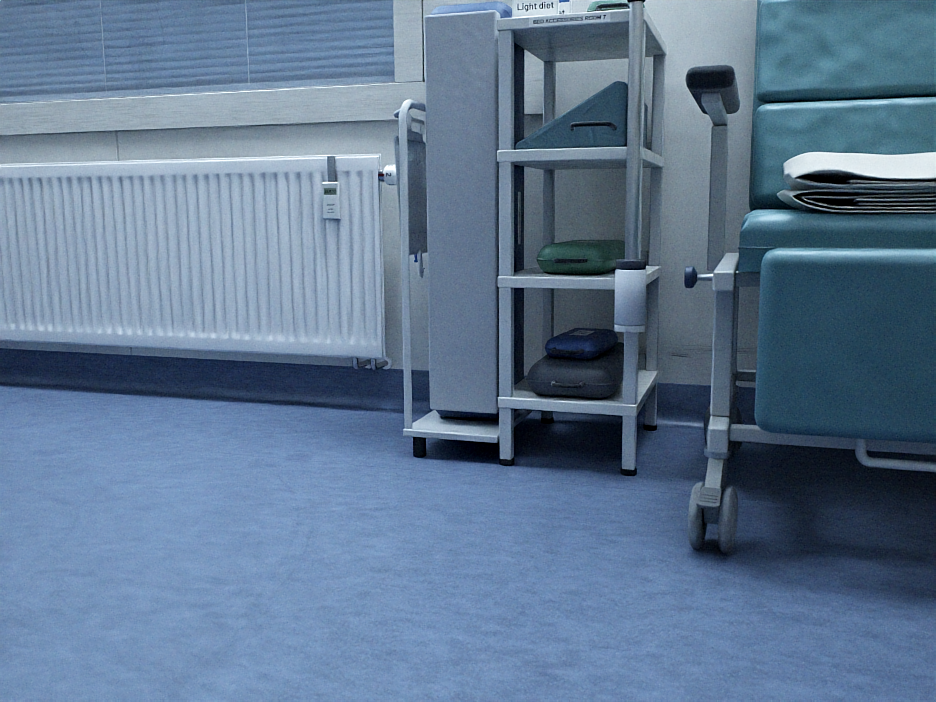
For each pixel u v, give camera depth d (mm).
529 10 1679
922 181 1230
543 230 2048
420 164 1951
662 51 1876
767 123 1699
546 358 1796
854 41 1667
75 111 2464
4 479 1702
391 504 1542
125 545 1361
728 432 1299
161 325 2390
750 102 1939
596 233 2084
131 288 2393
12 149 2564
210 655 1023
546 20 1616
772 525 1428
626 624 1092
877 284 1136
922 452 1256
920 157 1445
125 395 2470
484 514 1489
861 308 1146
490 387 1818
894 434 1158
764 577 1228
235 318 2315
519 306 1892
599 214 2076
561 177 2090
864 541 1358
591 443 1934
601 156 1622
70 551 1339
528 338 2173
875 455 1826
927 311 1123
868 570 1249
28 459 1838
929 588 1189
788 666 990
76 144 2494
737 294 1686
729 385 1353
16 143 2556
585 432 2029
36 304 2500
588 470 1735
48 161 2531
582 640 1053
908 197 1207
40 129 2509
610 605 1145
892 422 1155
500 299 1723
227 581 1227
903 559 1287
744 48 1927
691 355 2058
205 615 1124
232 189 2256
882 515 1471
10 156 2569
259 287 2274
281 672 984
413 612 1129
